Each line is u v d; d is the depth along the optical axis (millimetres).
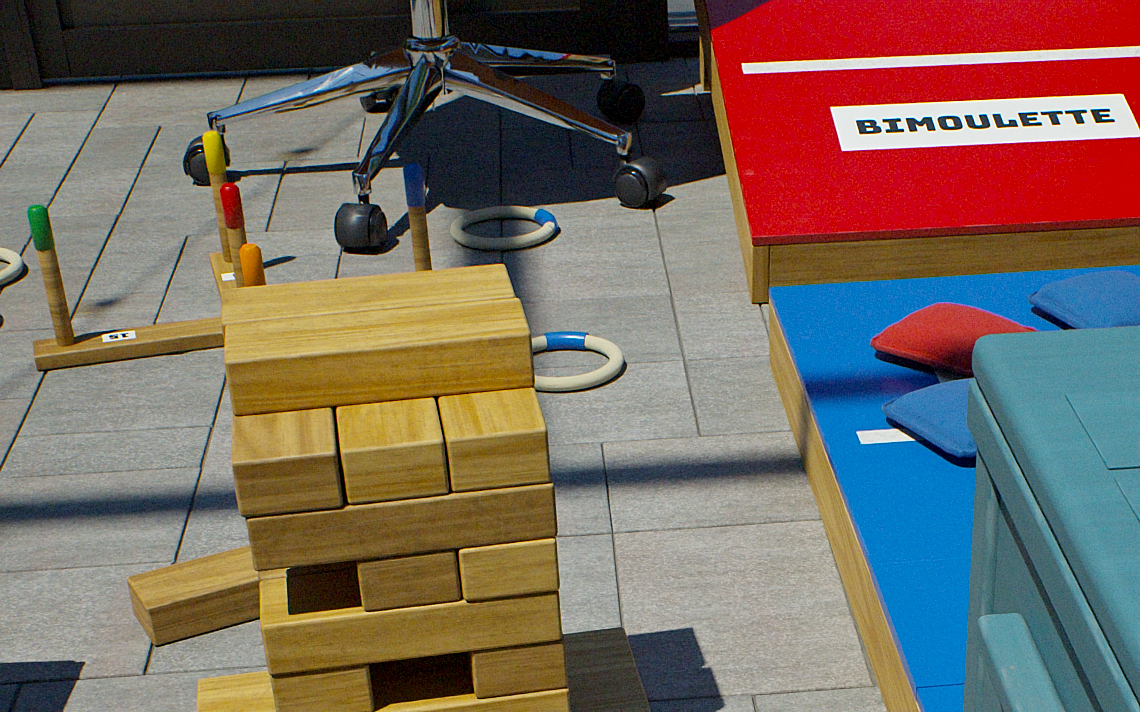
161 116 2873
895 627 1465
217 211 2284
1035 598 1027
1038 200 2234
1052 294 1945
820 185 2249
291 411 1239
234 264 2127
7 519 1819
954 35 2499
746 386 2049
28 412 2024
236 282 2140
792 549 1754
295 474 1191
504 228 2459
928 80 2419
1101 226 2216
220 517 1816
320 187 2599
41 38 2975
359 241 2370
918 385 1830
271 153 2721
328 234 2448
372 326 1255
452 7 3033
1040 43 2488
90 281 2321
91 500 1849
